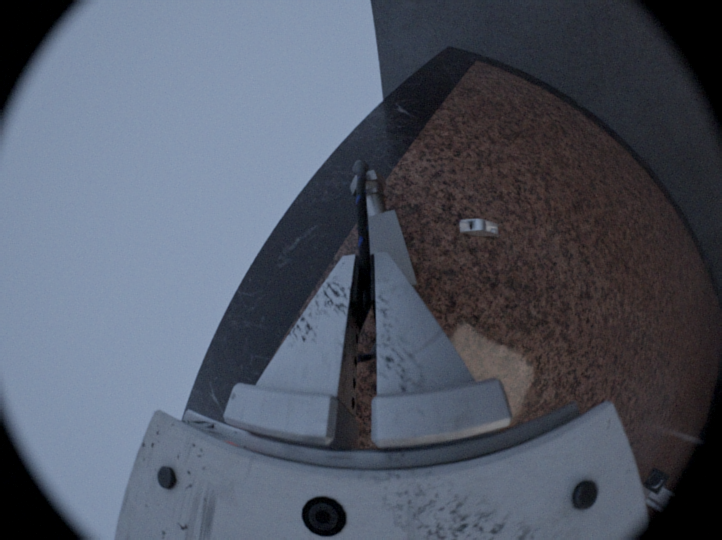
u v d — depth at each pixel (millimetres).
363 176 110
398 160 203
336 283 82
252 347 181
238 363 180
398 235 152
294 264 194
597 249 137
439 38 322
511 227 165
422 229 179
